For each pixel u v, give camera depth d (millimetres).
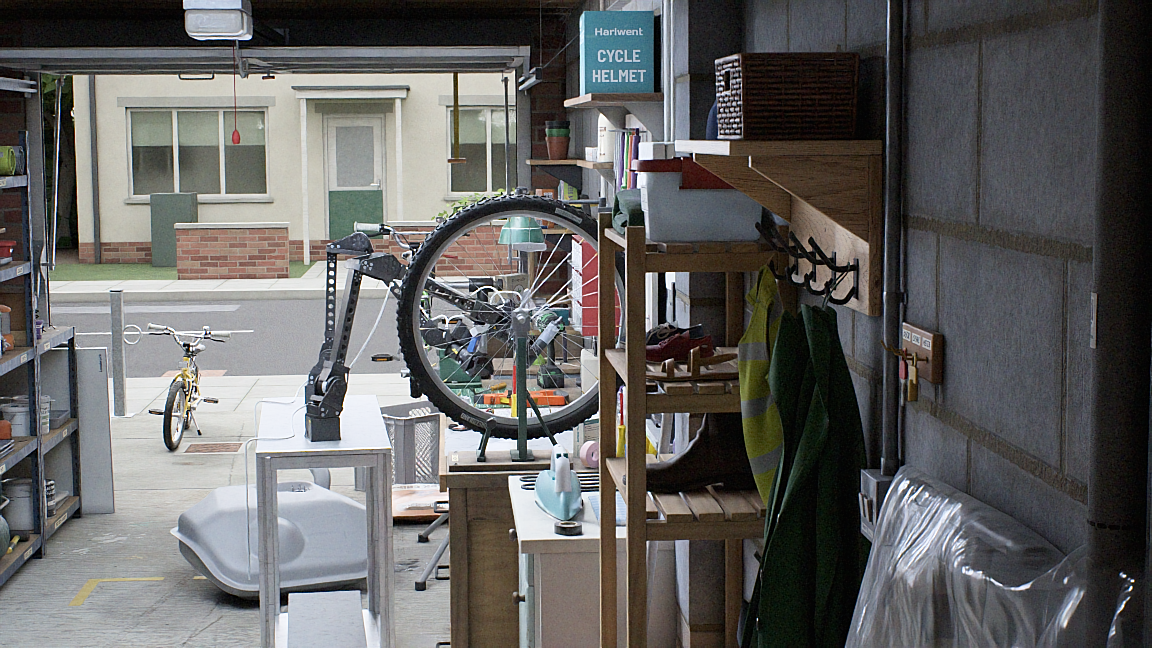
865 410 2562
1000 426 1934
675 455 3299
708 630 3712
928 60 2202
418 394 6992
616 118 5524
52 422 8078
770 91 2460
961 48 2060
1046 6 1767
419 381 4734
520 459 4719
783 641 2515
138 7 7951
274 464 5058
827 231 2715
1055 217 1750
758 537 3090
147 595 6998
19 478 7853
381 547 5127
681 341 3359
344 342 5256
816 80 2465
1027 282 1837
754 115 2465
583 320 5743
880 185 2442
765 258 3042
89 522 8334
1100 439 1498
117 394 11462
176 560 7574
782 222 3176
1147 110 1463
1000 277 1927
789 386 2536
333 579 6889
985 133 1973
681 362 3366
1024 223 1844
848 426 2522
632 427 3051
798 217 2938
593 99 4588
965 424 2066
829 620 2517
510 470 4690
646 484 3246
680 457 3270
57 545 7867
